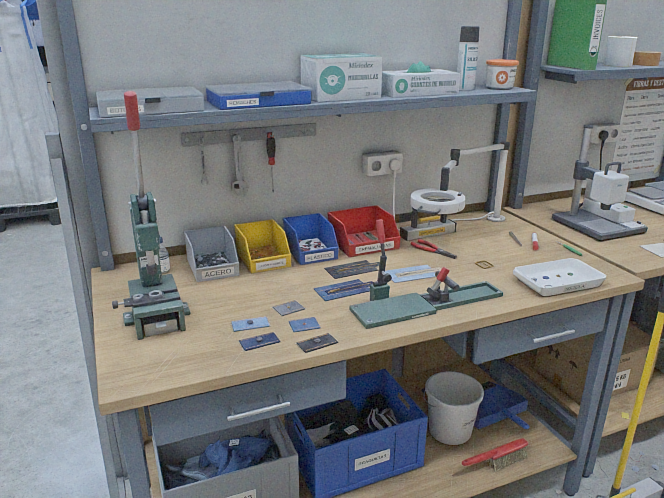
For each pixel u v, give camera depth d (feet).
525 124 7.278
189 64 5.578
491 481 6.334
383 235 5.078
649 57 7.139
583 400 6.482
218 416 4.489
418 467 6.484
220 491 5.518
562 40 6.844
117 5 5.160
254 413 4.441
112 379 4.219
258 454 6.143
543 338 5.420
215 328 4.887
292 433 6.531
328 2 5.867
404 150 6.844
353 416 6.806
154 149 5.746
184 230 6.172
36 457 7.540
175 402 4.294
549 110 7.449
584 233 6.919
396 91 5.936
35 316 10.943
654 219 7.377
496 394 7.729
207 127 5.866
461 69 6.375
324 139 6.403
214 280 5.728
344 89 5.715
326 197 6.678
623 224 6.917
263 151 6.186
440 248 6.390
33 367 9.411
